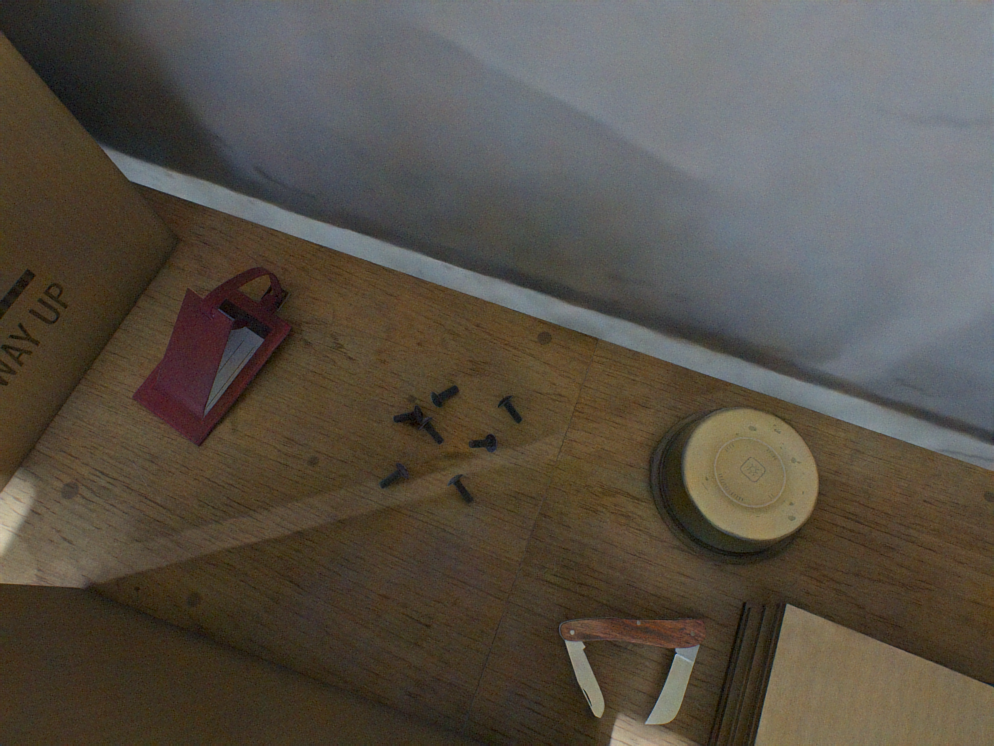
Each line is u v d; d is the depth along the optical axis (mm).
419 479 437
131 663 278
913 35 246
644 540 425
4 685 201
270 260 499
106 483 432
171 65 436
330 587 410
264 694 309
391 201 494
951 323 390
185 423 443
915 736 320
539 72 328
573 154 374
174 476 435
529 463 443
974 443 512
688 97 309
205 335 425
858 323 424
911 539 429
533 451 446
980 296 361
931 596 416
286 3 347
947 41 244
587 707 388
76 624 310
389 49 350
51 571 410
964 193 303
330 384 462
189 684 279
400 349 473
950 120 272
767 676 333
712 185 357
